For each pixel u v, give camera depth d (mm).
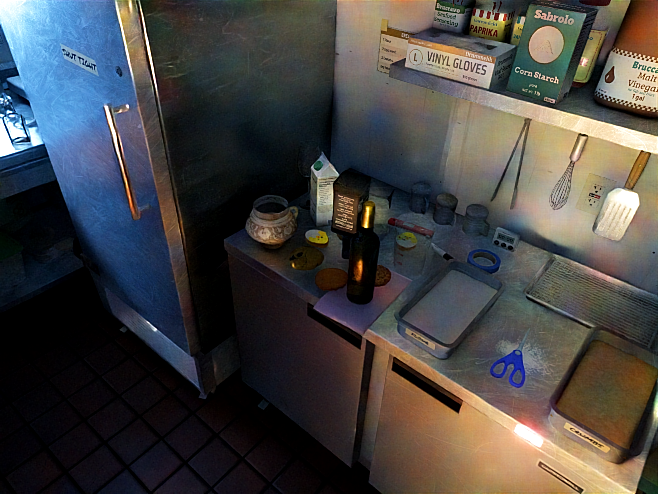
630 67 1070
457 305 1311
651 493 1898
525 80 1167
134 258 1743
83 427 2023
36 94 1626
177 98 1315
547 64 1119
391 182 1884
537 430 1067
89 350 2332
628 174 1341
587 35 1087
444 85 1270
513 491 1209
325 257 1505
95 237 1904
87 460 1916
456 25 1349
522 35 1130
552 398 1055
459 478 1329
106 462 1912
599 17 1226
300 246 1543
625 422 1054
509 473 1188
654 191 1321
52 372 2229
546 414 1099
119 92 1273
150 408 2101
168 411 2090
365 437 1668
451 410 1221
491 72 1193
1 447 1951
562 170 1448
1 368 2239
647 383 1135
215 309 1817
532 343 1261
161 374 2237
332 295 1369
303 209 1709
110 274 1993
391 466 1533
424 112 1654
